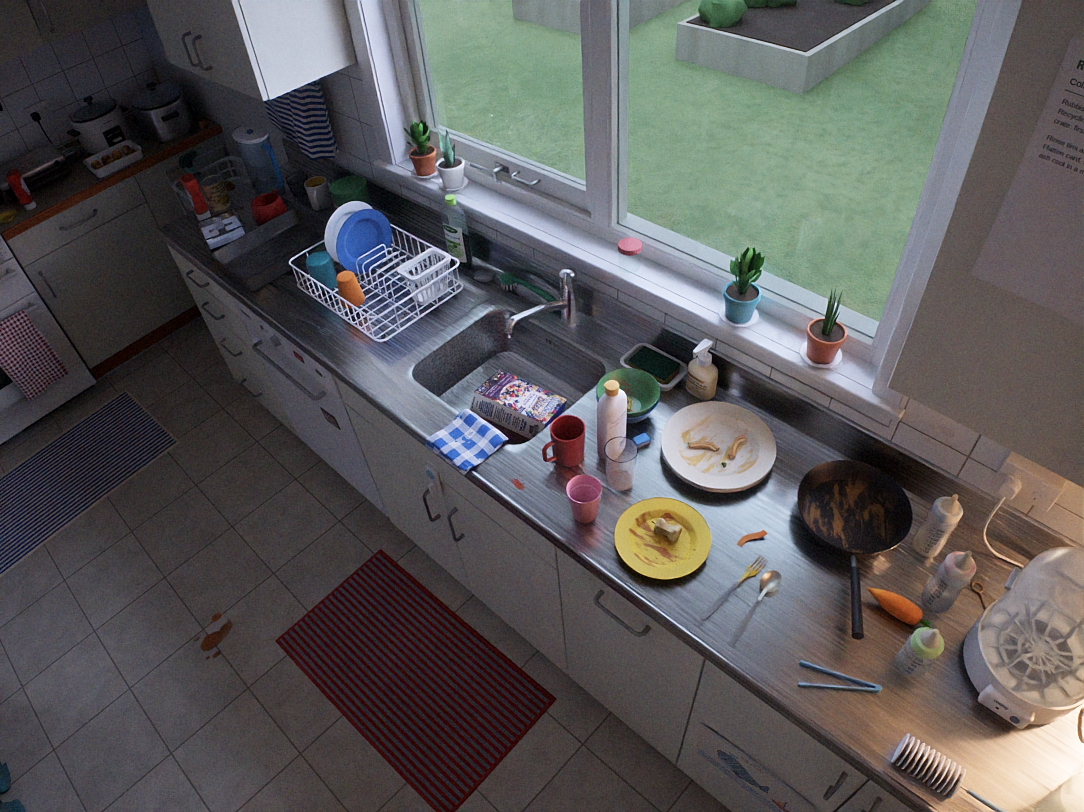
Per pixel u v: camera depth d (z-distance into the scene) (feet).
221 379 10.736
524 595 6.390
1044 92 2.190
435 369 6.521
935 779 3.664
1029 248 2.527
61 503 9.253
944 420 4.499
